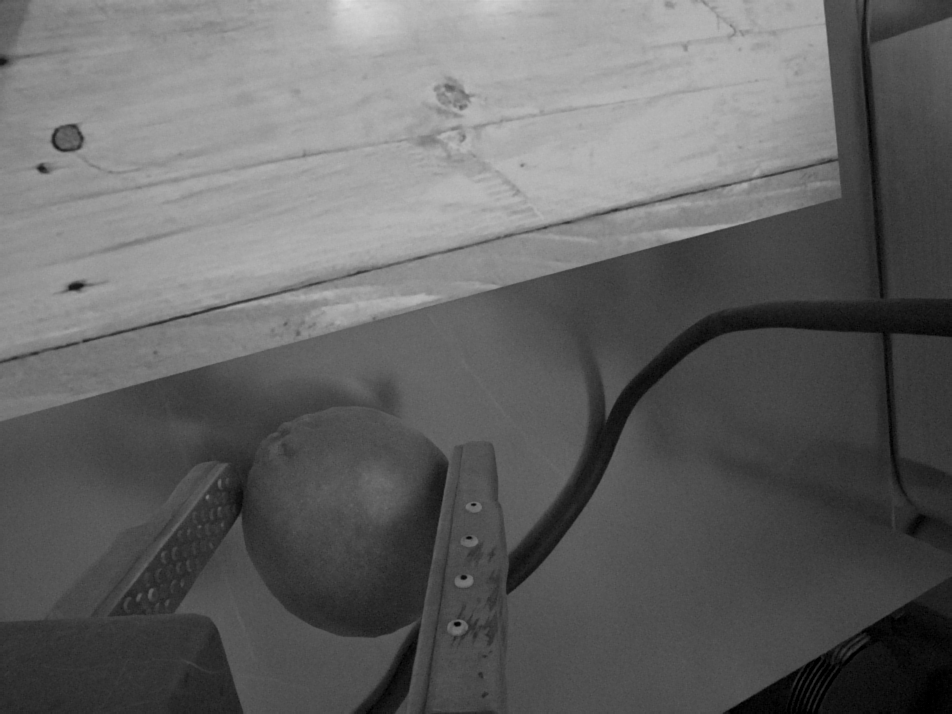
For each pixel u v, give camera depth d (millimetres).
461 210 238
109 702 71
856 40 301
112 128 194
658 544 293
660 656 302
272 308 218
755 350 300
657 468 288
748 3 274
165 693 72
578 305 262
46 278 193
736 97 278
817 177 301
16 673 76
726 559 310
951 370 302
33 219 189
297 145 214
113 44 191
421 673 113
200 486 186
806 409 317
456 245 239
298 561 177
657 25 259
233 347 215
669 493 292
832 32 295
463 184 237
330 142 218
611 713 296
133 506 210
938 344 304
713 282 286
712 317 205
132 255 200
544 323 258
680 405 288
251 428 221
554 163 250
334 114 218
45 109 187
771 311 172
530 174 247
